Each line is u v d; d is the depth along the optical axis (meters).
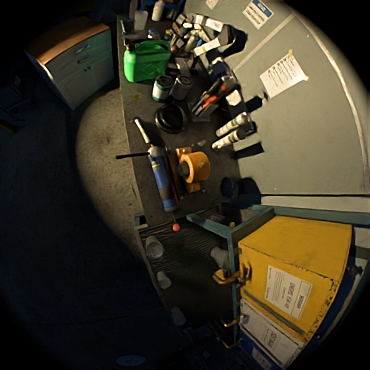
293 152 0.455
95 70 0.976
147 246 0.936
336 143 0.257
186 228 0.960
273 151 0.560
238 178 0.834
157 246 0.890
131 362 1.217
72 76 0.791
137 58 0.442
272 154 0.571
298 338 0.171
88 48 0.660
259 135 0.612
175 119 0.686
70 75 0.761
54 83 0.701
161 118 0.630
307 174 0.412
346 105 0.174
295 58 0.257
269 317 0.320
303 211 0.427
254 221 0.535
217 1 0.336
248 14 0.278
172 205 0.613
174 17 0.656
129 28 0.573
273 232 0.462
